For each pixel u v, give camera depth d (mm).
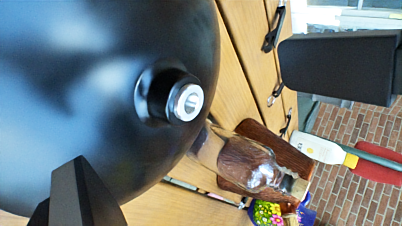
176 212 215
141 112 95
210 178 256
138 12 84
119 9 79
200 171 230
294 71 83
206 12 126
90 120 81
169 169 151
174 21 99
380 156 1306
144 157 111
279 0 259
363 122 2649
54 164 80
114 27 78
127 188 118
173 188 199
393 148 2391
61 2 67
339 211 2314
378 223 2131
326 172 2549
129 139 97
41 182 81
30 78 66
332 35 67
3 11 59
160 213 193
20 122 68
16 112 67
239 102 257
